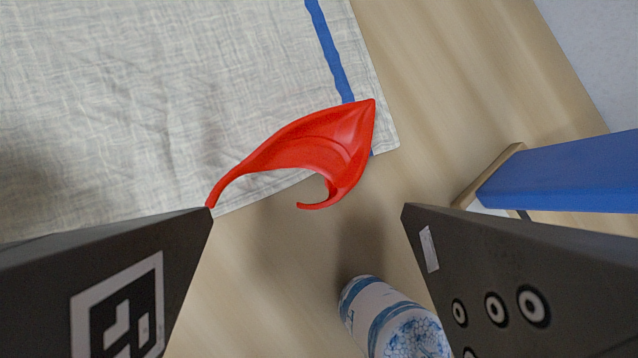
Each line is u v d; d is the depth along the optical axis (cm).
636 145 13.4
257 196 17.1
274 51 18.3
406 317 11.7
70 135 14.7
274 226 17.3
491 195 18.7
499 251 6.2
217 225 16.4
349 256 18.4
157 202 15.5
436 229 9.2
